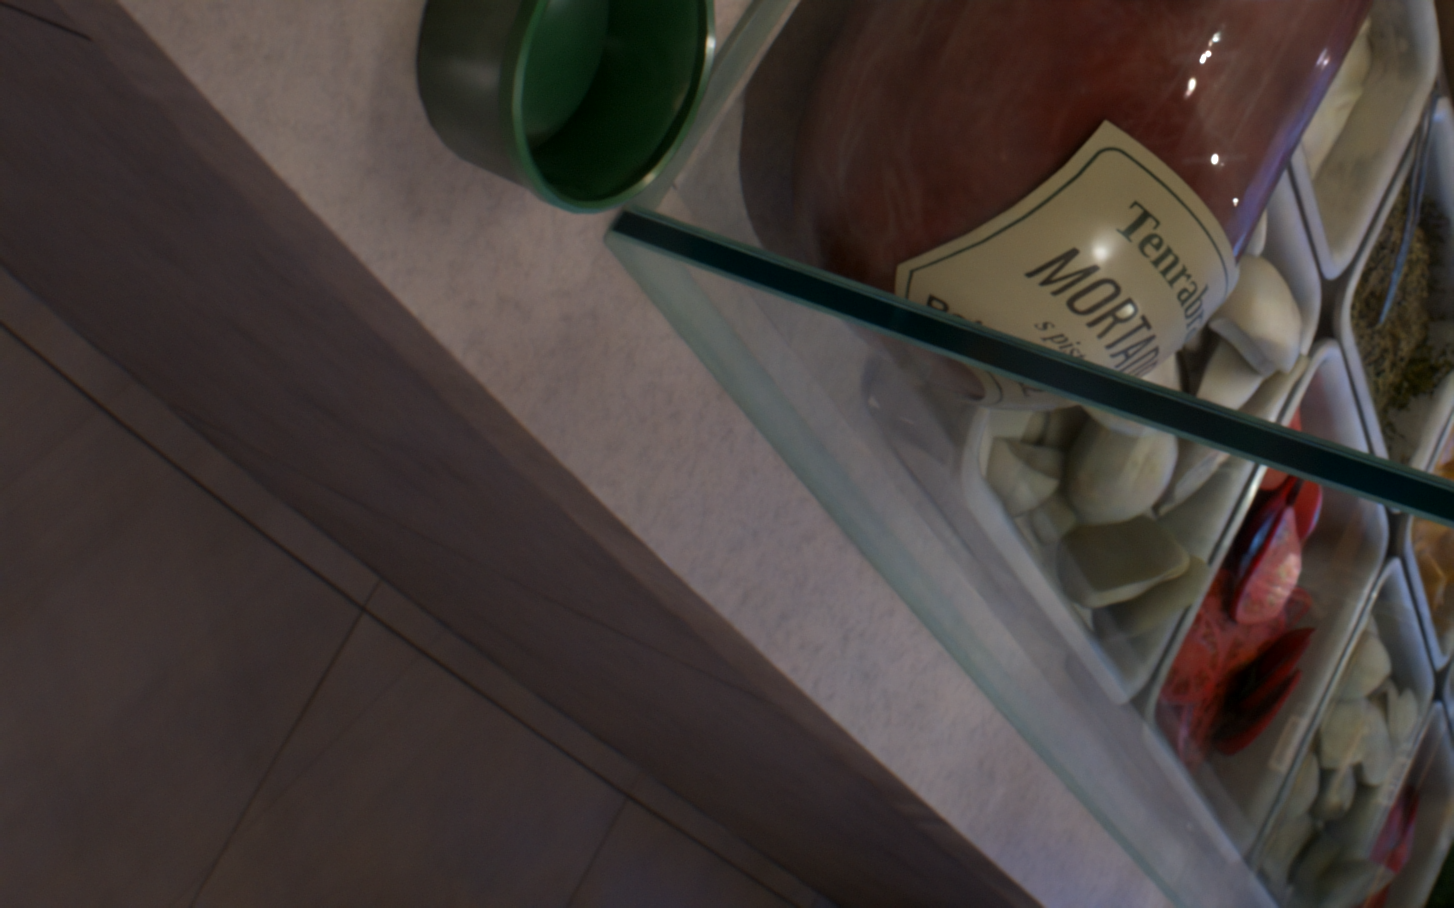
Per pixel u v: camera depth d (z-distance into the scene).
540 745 2.155
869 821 1.571
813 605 0.773
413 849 1.988
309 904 1.853
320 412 1.108
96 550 1.530
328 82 0.489
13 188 1.017
